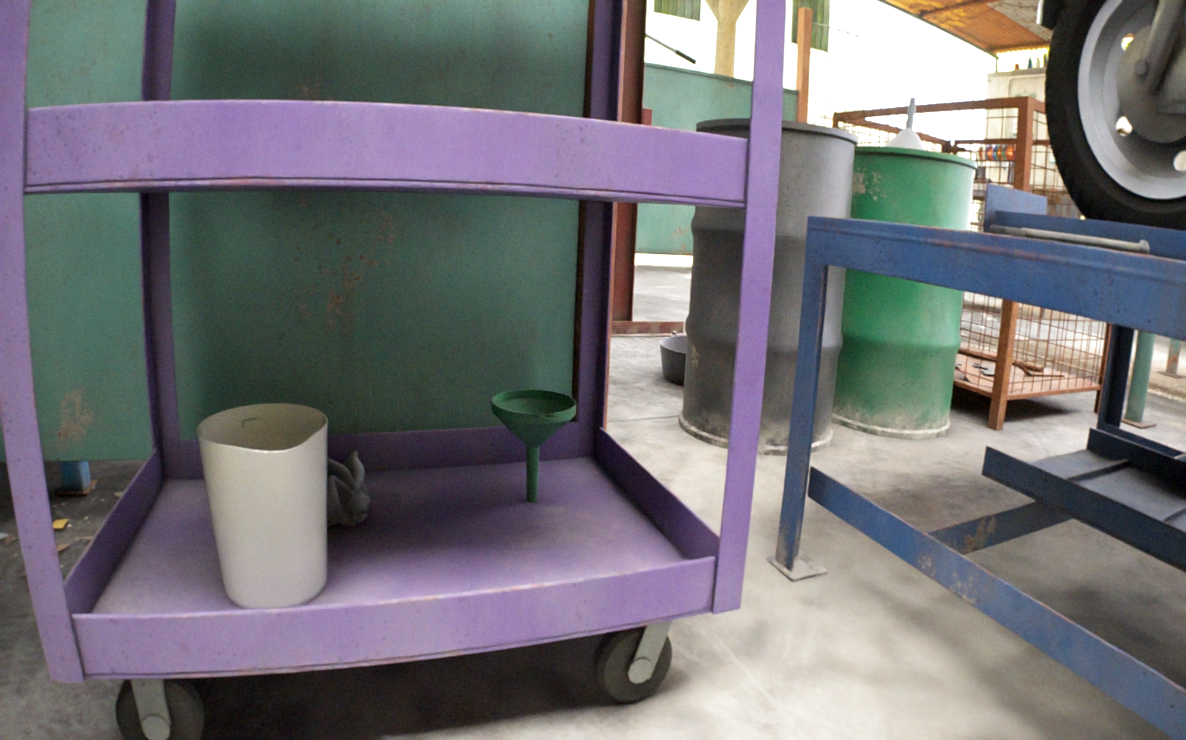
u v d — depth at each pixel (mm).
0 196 333
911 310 1470
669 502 733
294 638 465
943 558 686
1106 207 800
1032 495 812
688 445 1397
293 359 874
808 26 5923
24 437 364
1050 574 887
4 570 670
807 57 5975
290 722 556
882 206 1467
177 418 748
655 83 5538
